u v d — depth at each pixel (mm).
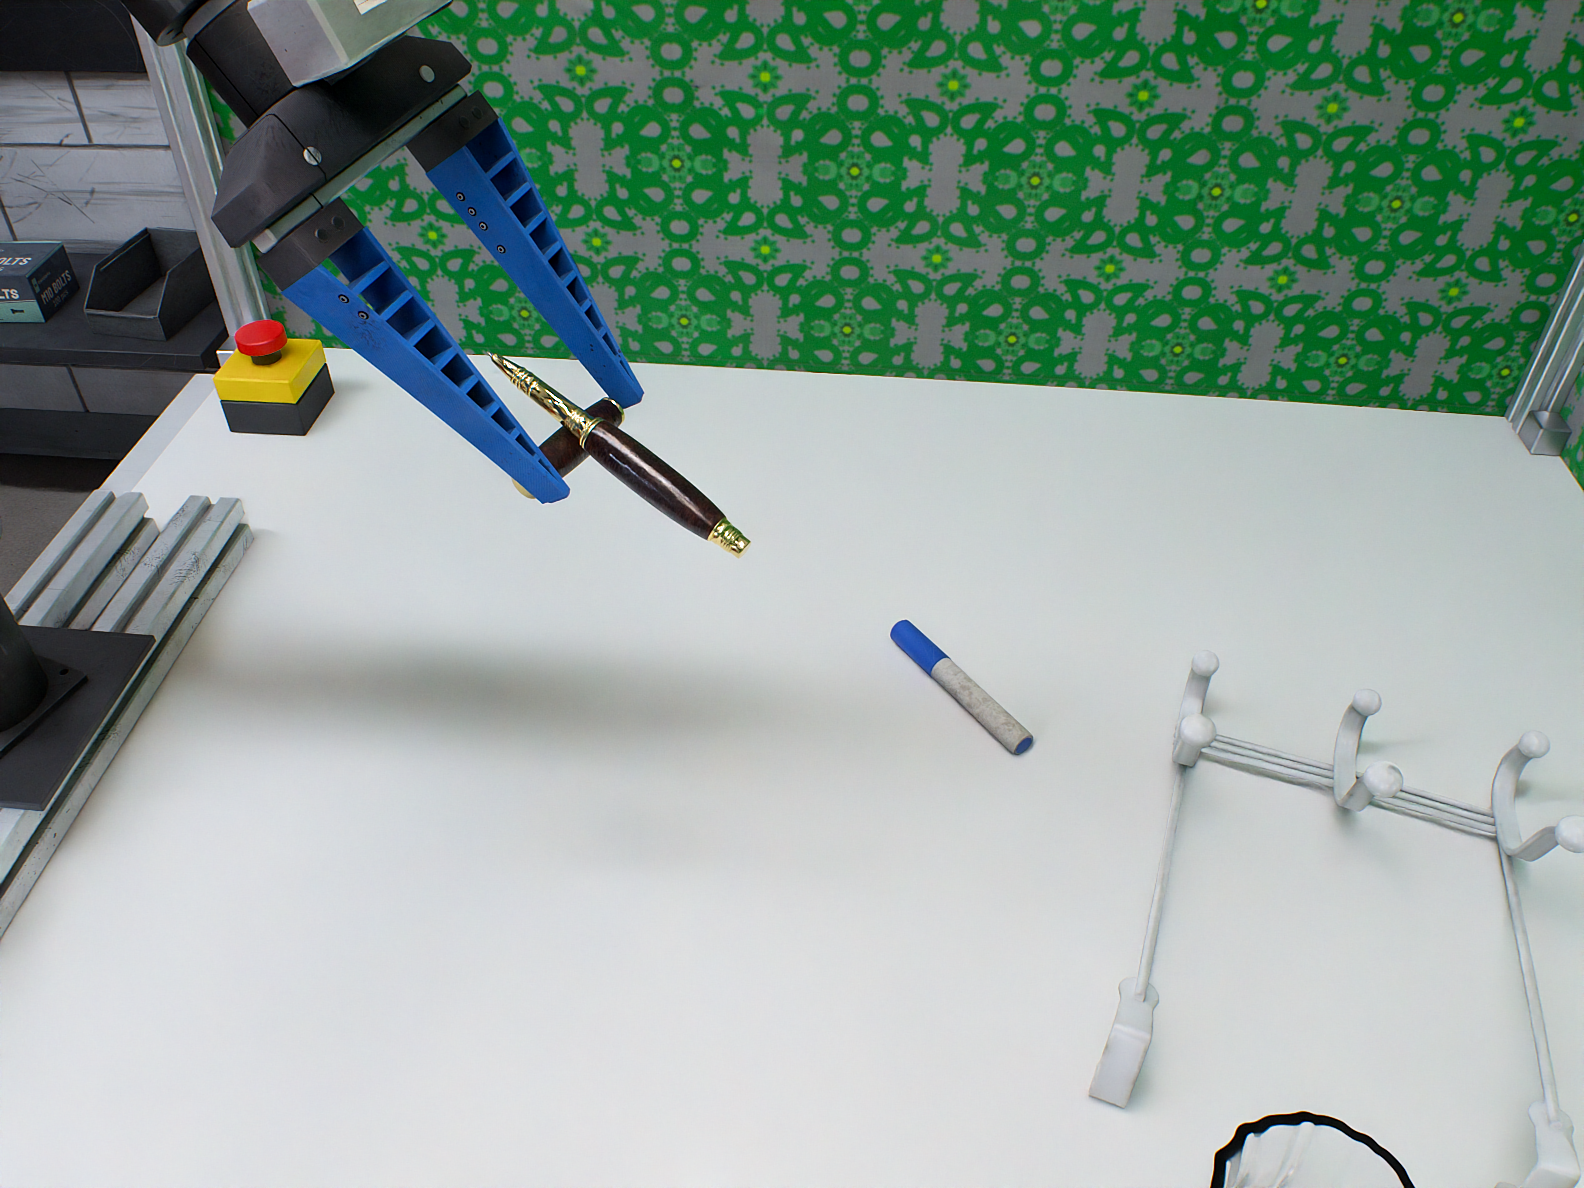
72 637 744
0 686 663
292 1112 567
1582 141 879
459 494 935
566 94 928
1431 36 842
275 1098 572
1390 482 964
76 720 691
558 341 1077
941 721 764
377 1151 554
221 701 768
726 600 847
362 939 639
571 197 985
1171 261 976
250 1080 578
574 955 635
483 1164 551
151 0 348
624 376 467
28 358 1699
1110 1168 553
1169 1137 564
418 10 341
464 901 659
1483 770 736
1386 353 1013
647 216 991
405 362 394
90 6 1636
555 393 453
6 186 1846
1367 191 922
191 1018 602
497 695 775
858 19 873
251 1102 570
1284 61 864
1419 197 921
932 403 1040
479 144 444
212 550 831
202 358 1678
